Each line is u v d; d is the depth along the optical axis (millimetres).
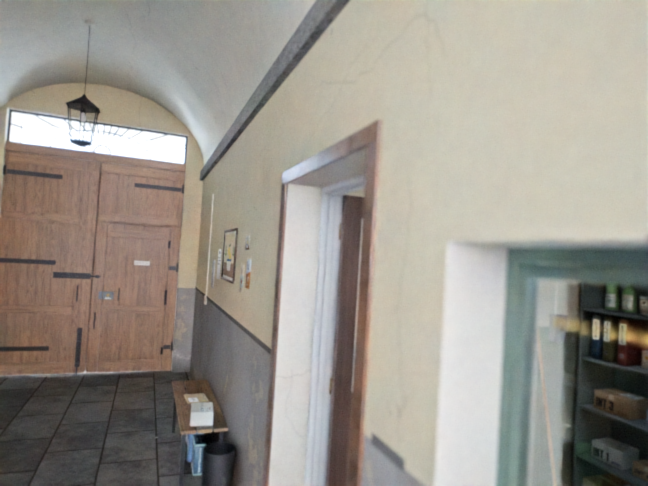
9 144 5726
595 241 770
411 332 1212
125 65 5337
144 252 6311
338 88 1830
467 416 1109
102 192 6120
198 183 6542
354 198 2473
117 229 6187
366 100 1575
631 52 696
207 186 5997
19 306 5747
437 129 1164
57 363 5897
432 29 1217
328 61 1962
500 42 968
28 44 4704
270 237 2692
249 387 2935
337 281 2488
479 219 992
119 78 5785
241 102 3851
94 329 6077
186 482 3389
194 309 6471
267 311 2639
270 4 2708
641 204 666
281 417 2393
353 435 1456
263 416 2563
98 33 4610
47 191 5885
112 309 6140
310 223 2457
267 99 2957
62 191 5947
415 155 1254
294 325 2421
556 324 1020
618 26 719
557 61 825
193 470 3490
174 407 4278
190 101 5471
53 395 5128
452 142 1101
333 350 2462
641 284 841
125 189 6224
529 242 906
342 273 2443
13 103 5719
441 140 1144
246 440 2911
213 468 2801
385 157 1416
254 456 2691
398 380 1256
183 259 6461
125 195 6224
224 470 2818
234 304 3622
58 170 5931
